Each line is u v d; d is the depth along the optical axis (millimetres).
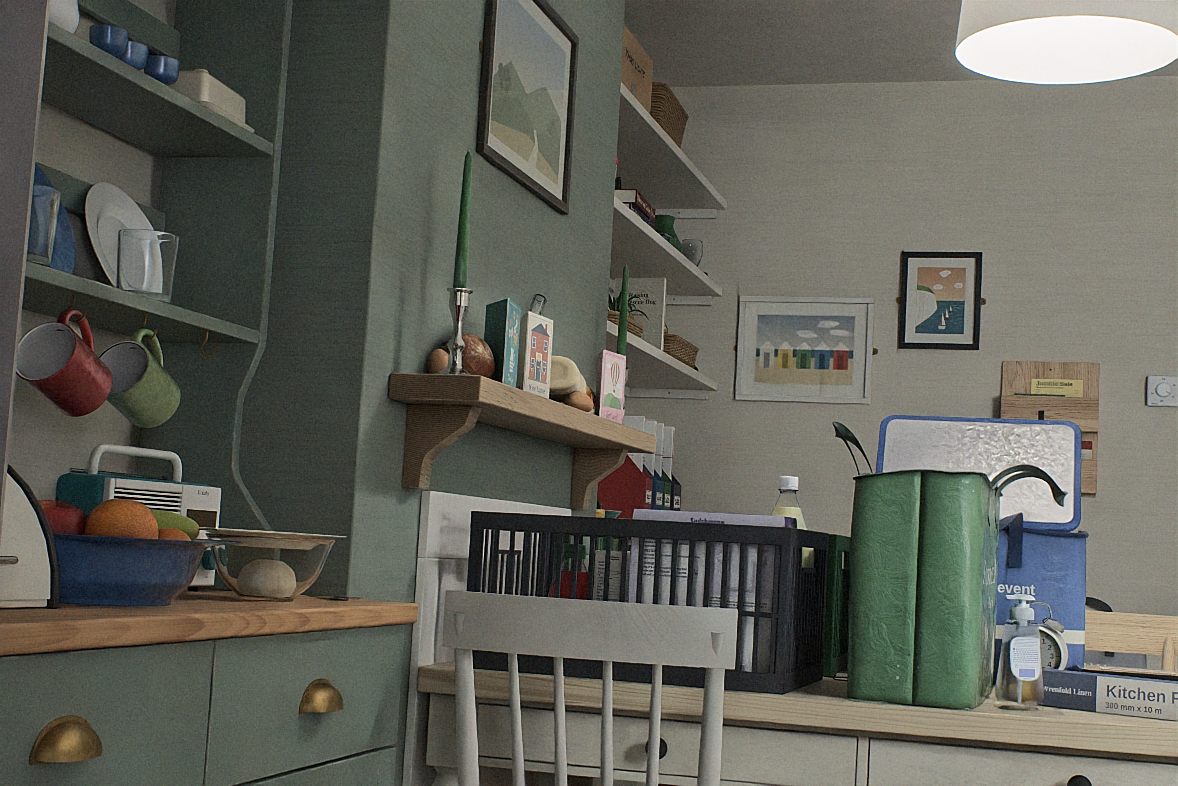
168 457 2232
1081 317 4803
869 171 5024
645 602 2506
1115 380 4758
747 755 2421
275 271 2424
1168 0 2647
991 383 4855
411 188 2518
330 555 2351
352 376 2371
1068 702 2438
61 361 1958
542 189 3097
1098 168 4835
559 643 2220
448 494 2664
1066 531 3086
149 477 2243
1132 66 2889
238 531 2022
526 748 2516
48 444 2211
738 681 2429
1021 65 2962
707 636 2189
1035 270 4854
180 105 2129
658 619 2196
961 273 4908
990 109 4942
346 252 2395
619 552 2670
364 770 2150
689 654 2188
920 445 3255
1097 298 4796
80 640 1485
